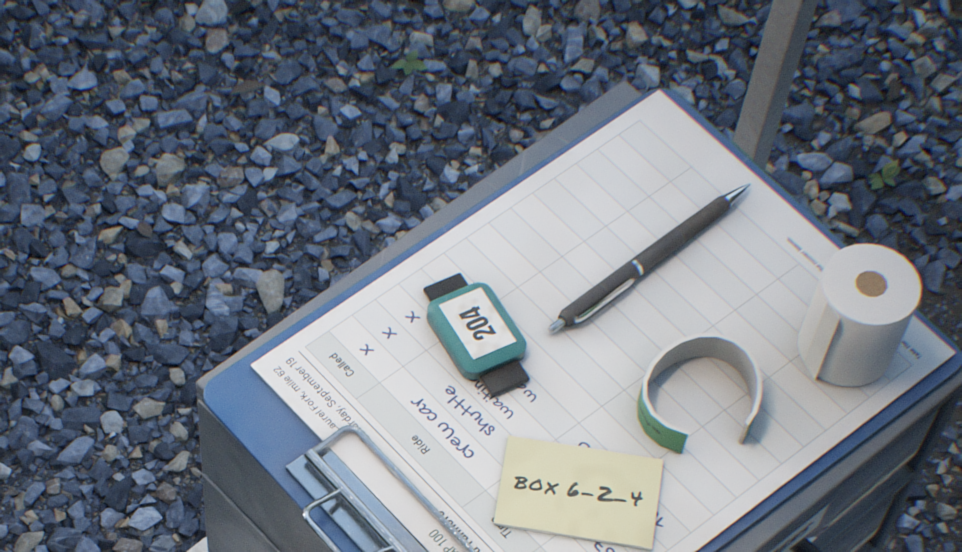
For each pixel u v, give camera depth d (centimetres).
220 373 111.6
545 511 107.5
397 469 108.4
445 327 111.2
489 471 108.8
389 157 245.5
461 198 117.1
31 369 232.0
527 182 116.8
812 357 110.5
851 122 248.3
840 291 107.0
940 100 250.3
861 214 242.7
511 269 114.3
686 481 108.6
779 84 173.3
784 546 111.8
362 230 240.8
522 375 110.8
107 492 226.2
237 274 237.8
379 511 107.7
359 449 109.3
